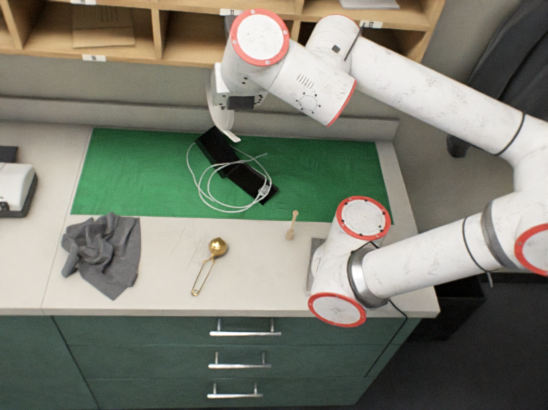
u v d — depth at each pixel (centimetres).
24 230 118.1
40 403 160.9
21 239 116.5
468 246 75.6
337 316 97.5
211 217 127.0
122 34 95.7
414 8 93.8
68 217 121.9
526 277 231.6
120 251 116.2
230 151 137.5
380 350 140.1
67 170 131.3
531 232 65.7
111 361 136.5
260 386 158.8
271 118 144.7
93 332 121.6
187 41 97.9
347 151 148.8
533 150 74.8
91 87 134.8
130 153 137.8
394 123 148.7
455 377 202.0
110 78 132.8
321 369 149.6
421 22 90.8
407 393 195.4
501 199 73.6
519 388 202.3
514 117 75.5
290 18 87.8
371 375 156.0
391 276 86.1
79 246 114.3
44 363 135.2
